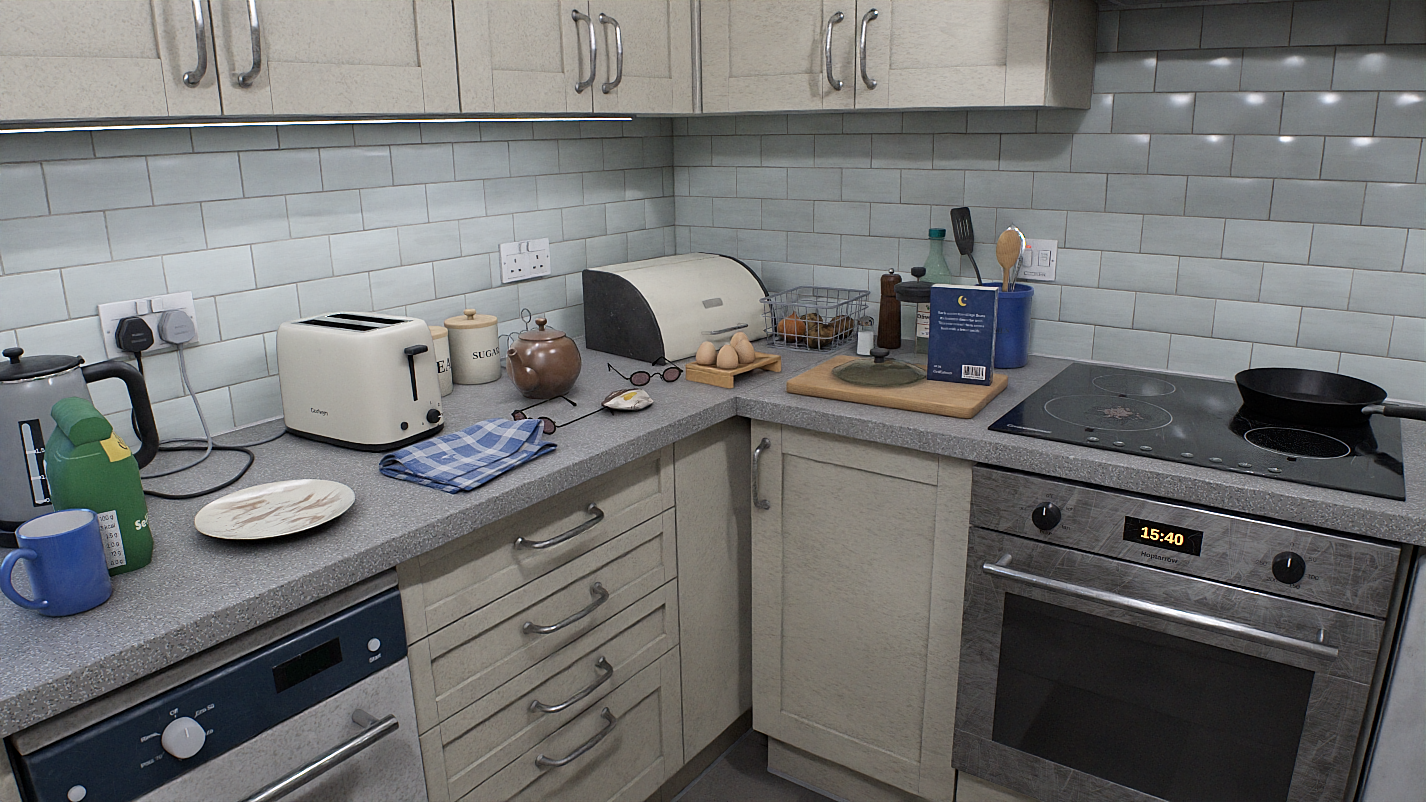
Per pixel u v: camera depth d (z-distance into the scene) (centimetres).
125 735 92.6
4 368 111.6
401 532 116.6
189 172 146.1
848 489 170.7
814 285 230.3
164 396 148.1
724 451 181.9
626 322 202.6
